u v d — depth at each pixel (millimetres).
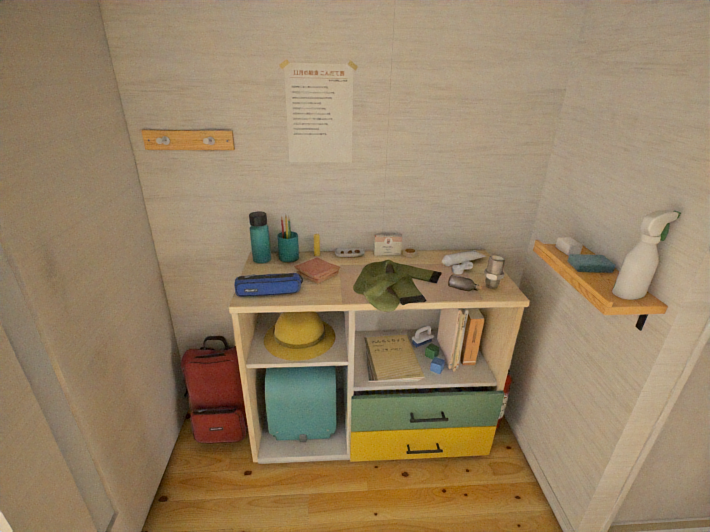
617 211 1091
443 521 1379
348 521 1373
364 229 1492
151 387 1414
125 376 1234
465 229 1520
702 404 1133
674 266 915
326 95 1270
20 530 807
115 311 1182
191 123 1283
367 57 1231
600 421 1172
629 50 1040
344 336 1466
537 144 1390
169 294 1561
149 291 1410
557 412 1392
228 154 1335
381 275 1301
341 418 1680
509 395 1759
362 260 1455
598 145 1163
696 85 854
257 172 1368
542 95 1317
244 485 1481
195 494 1447
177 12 1145
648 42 979
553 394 1415
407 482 1504
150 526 1345
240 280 1196
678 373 996
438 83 1279
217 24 1165
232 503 1420
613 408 1118
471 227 1518
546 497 1460
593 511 1248
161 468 1488
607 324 1137
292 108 1281
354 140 1342
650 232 882
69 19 988
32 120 857
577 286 1027
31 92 856
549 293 1431
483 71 1272
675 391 1016
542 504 1439
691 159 868
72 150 992
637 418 1062
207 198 1398
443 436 1488
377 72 1252
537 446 1529
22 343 839
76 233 1003
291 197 1417
